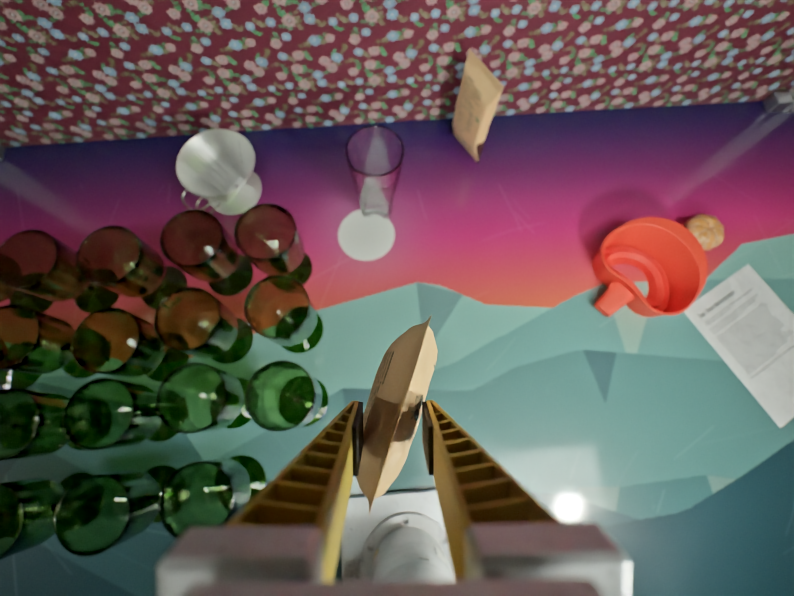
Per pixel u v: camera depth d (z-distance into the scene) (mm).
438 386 623
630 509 578
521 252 686
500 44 614
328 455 124
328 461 124
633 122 760
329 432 146
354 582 64
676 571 557
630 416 613
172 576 71
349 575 539
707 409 617
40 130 703
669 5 573
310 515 94
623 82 706
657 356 639
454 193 715
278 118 724
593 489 585
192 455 593
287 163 729
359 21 561
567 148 743
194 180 657
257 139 742
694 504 580
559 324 652
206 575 71
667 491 585
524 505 97
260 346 638
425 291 665
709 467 594
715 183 726
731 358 638
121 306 654
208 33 559
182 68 609
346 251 683
